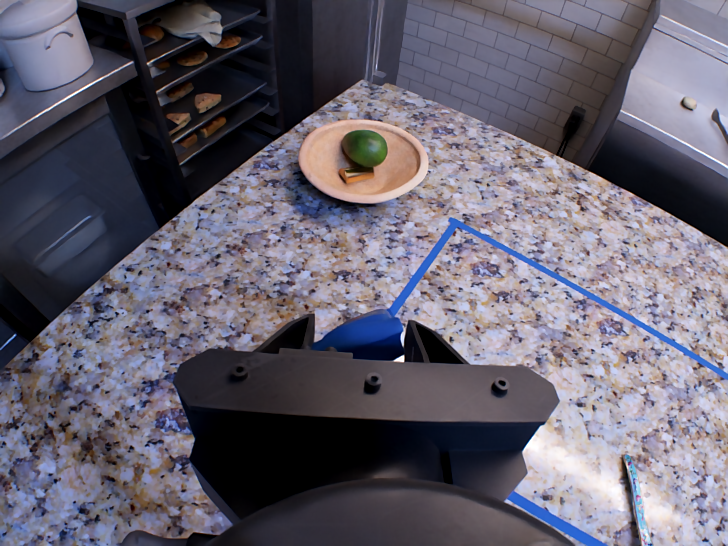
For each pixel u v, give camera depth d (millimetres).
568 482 483
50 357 528
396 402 109
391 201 765
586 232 759
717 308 671
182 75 1121
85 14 1224
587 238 749
